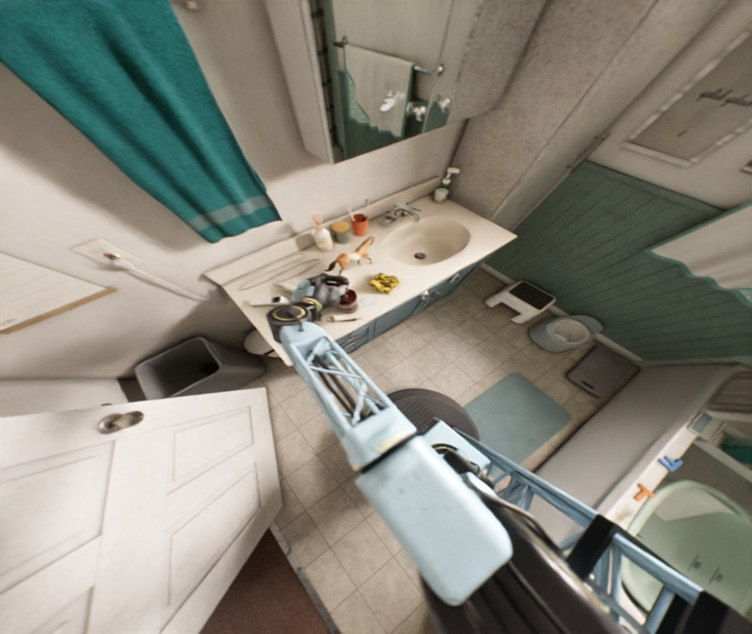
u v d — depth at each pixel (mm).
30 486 407
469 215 1033
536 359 1510
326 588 1020
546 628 138
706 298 993
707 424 937
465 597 157
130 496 544
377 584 1023
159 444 656
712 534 931
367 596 1006
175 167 430
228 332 1239
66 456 469
